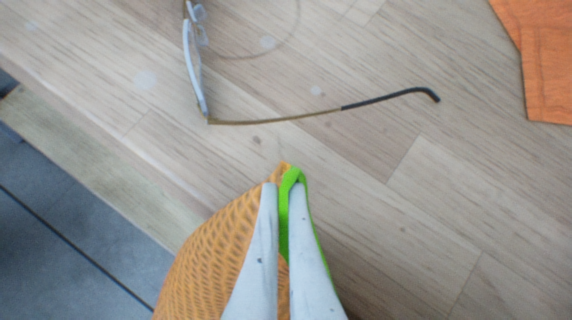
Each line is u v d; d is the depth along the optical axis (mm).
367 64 289
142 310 1048
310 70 284
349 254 240
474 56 299
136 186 978
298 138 264
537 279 243
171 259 1099
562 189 266
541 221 256
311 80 281
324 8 304
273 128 265
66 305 1038
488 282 240
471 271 242
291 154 260
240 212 150
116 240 1106
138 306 1051
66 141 1005
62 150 996
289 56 286
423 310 232
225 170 253
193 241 211
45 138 1004
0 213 1108
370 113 275
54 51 274
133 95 266
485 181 263
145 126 259
